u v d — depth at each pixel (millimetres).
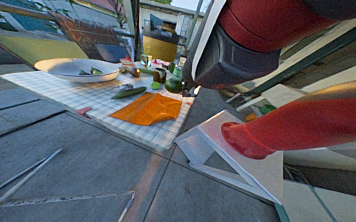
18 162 529
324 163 687
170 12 4087
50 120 772
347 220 394
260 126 239
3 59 1243
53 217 412
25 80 279
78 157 609
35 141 629
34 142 623
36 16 458
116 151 689
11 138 613
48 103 904
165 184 594
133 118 241
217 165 772
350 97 109
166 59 1999
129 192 488
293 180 743
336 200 438
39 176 503
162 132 234
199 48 72
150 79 507
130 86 310
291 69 1670
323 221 437
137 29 925
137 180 580
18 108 794
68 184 502
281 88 1046
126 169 613
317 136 159
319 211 459
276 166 274
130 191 496
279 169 268
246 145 277
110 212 457
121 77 446
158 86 414
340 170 679
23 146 593
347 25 1202
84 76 272
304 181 768
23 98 888
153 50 1793
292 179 748
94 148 673
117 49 855
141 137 211
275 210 610
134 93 328
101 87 338
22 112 772
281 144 207
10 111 757
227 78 68
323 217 442
